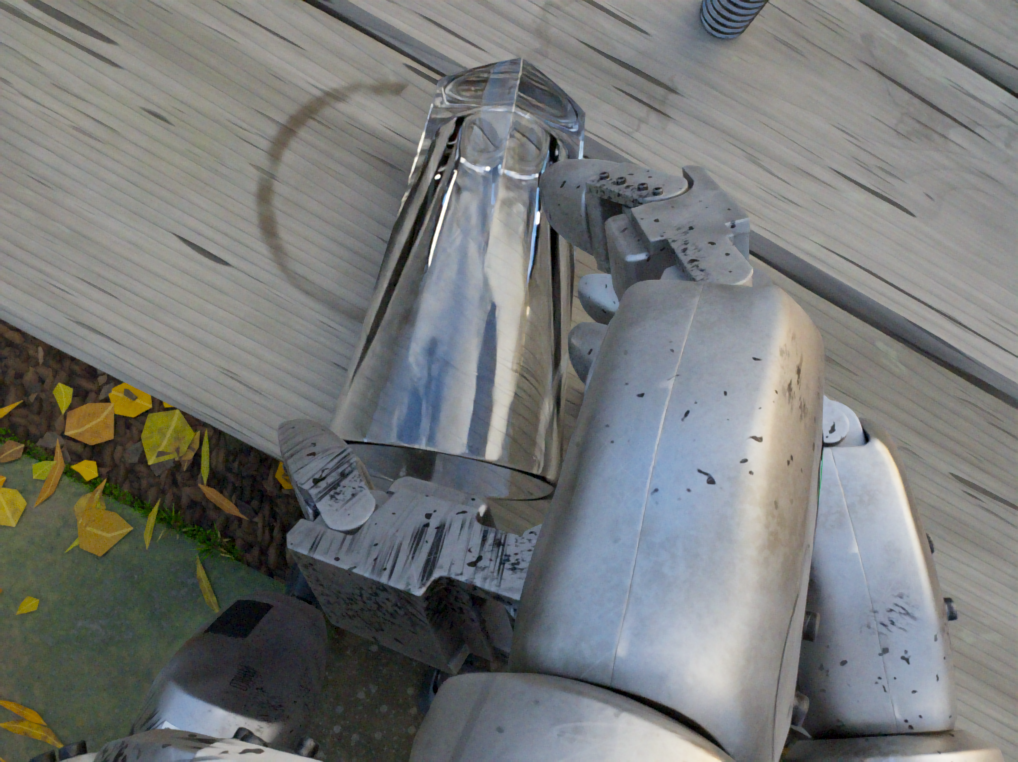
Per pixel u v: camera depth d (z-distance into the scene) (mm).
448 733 90
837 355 345
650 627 95
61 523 1018
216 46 318
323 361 303
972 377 364
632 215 166
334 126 320
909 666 180
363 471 170
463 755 86
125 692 996
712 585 96
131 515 1035
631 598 98
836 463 193
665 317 125
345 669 1047
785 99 363
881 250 358
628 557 101
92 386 1057
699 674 92
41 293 290
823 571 186
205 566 1040
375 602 138
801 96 365
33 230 292
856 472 191
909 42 383
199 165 308
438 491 150
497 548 131
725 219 153
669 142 349
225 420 294
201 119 312
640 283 136
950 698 181
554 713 86
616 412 114
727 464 102
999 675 330
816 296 350
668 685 92
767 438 104
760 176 354
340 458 161
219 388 295
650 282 134
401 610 134
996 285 366
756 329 117
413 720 1052
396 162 323
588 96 346
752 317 120
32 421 1036
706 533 99
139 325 293
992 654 332
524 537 132
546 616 102
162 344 294
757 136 357
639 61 353
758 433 104
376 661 1056
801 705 132
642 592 98
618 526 103
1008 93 389
